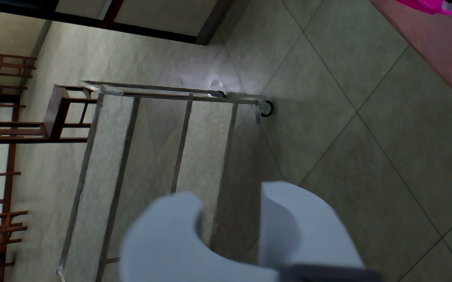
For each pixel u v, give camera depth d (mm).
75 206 1999
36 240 4957
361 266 125
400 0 414
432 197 1481
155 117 3324
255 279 117
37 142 3553
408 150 1596
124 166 1698
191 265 122
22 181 6241
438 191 1470
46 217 4877
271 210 171
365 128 1770
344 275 118
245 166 2313
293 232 154
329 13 2111
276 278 118
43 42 7693
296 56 2220
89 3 2368
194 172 2237
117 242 3288
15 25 7296
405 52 1715
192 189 2210
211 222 2013
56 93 3805
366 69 1845
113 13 2467
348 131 1834
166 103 3238
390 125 1683
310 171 1943
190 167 2280
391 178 1620
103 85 2087
